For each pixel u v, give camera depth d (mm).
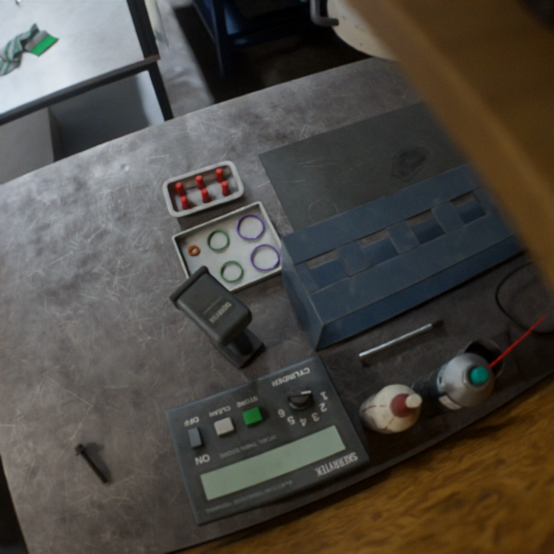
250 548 433
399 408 495
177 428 593
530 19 137
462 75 122
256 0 2170
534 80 122
